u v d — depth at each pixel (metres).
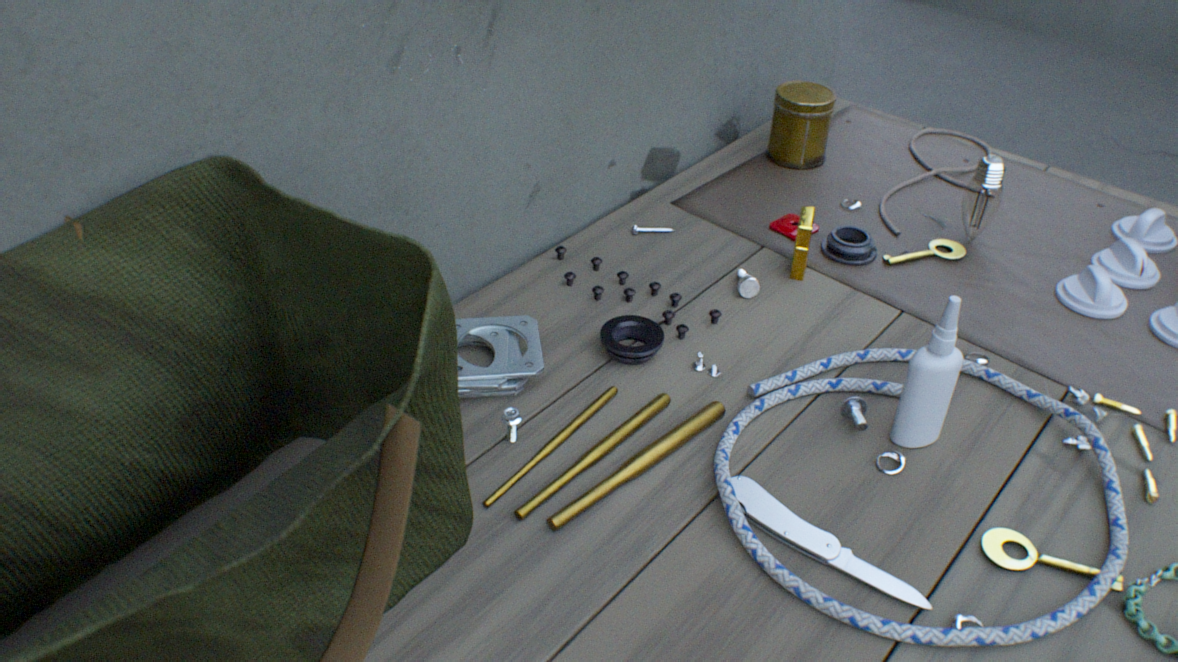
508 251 0.892
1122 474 0.704
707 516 0.656
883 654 0.574
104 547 0.560
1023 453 0.720
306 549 0.538
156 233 0.559
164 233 0.561
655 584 0.608
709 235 0.951
